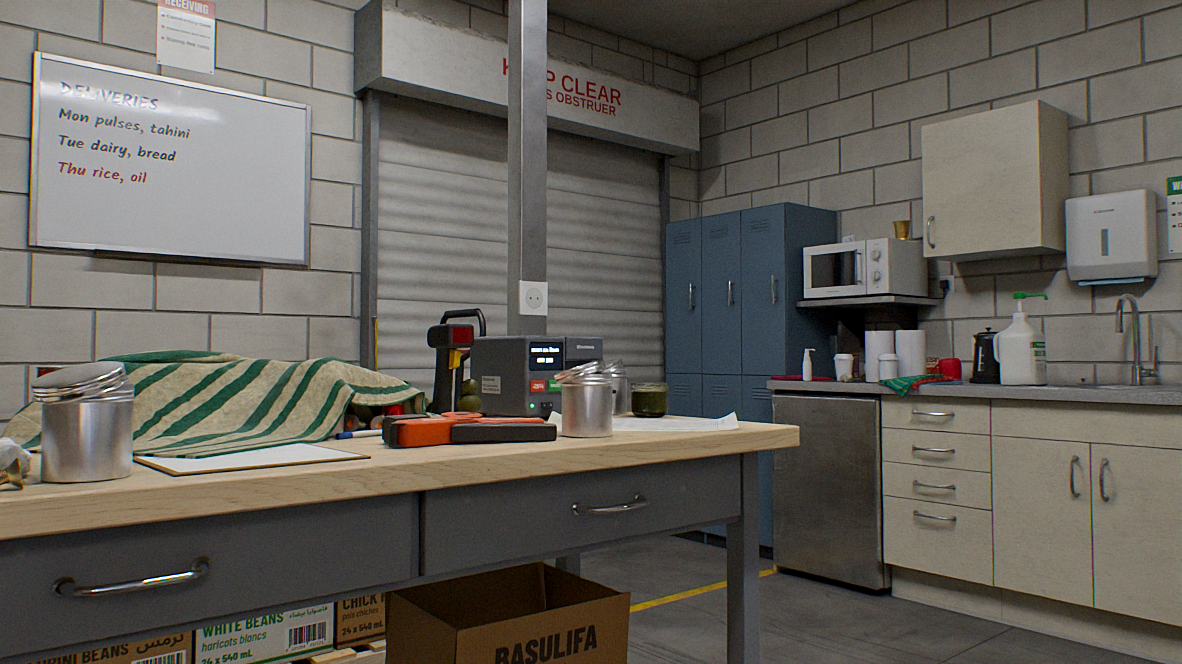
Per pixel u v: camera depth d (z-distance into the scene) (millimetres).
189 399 1236
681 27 4604
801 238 4113
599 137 4408
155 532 863
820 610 3261
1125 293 3103
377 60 3474
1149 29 3236
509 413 1617
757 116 4762
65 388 814
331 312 3570
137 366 1215
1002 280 3654
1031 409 2985
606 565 3959
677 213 4986
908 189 4016
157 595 863
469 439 1180
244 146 3343
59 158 2929
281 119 3443
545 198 2005
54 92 2926
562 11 4390
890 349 3632
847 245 3835
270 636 2301
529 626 1343
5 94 2843
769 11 4390
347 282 3621
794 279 4066
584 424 1276
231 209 3303
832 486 3582
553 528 1199
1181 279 3134
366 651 2462
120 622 840
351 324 3627
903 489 3365
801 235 4114
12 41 2860
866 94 4210
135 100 3091
